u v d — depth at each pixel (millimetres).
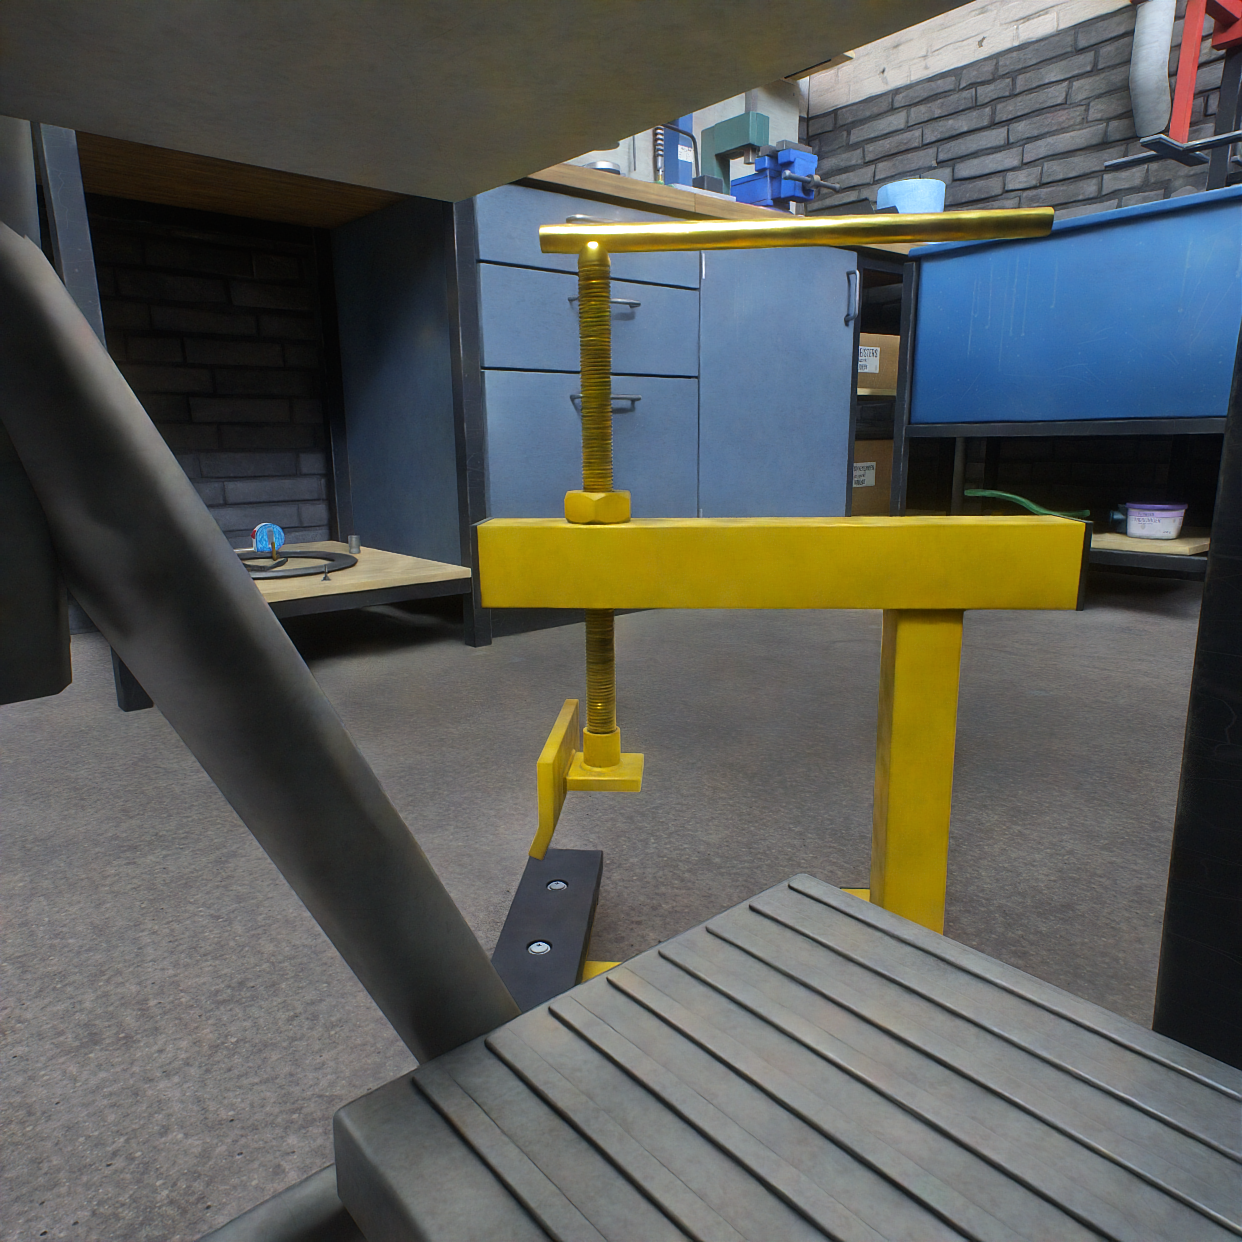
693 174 2812
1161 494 2470
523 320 1717
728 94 147
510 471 1748
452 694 1455
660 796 1039
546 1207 199
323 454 2207
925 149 2838
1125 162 2085
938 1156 215
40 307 168
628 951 731
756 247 532
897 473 2363
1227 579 249
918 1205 202
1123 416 1943
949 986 278
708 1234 192
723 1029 259
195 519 192
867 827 954
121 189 1745
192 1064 611
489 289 1660
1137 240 1881
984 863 875
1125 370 1929
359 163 183
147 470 183
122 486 179
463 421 1681
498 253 1661
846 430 2417
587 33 125
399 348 1903
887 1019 260
